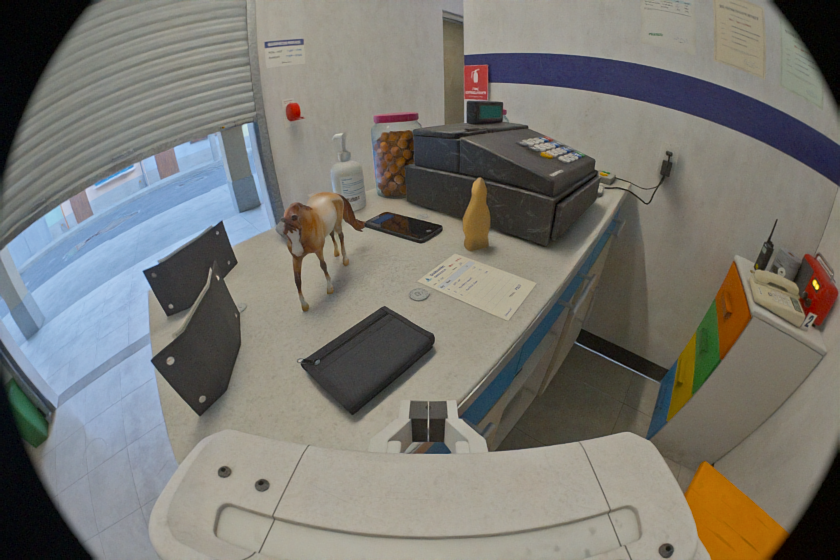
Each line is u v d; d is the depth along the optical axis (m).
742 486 0.433
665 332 1.097
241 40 1.179
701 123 0.659
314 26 1.507
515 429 1.115
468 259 0.478
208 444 0.088
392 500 0.081
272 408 0.256
